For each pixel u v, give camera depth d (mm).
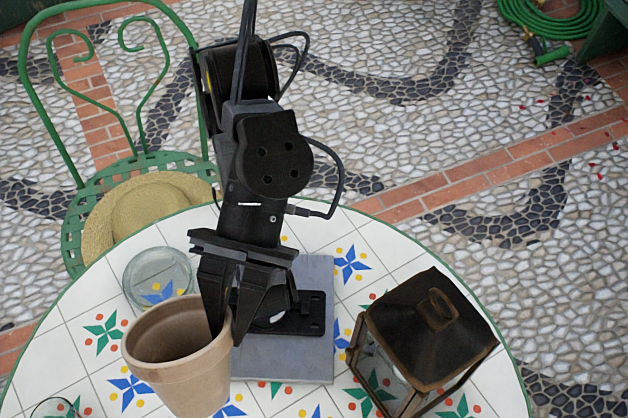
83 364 981
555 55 2286
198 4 2447
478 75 2274
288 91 2224
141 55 2303
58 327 1011
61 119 2144
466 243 1915
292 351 978
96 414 942
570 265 1881
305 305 998
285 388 964
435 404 943
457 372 768
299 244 1094
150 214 1324
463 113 2181
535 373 1711
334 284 1056
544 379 1703
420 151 2094
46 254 1878
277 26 2391
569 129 2149
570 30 2382
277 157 510
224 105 558
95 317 1021
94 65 2274
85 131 2119
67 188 2000
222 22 2398
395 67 2290
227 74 571
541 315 1798
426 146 2105
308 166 515
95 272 1062
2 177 2018
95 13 2411
